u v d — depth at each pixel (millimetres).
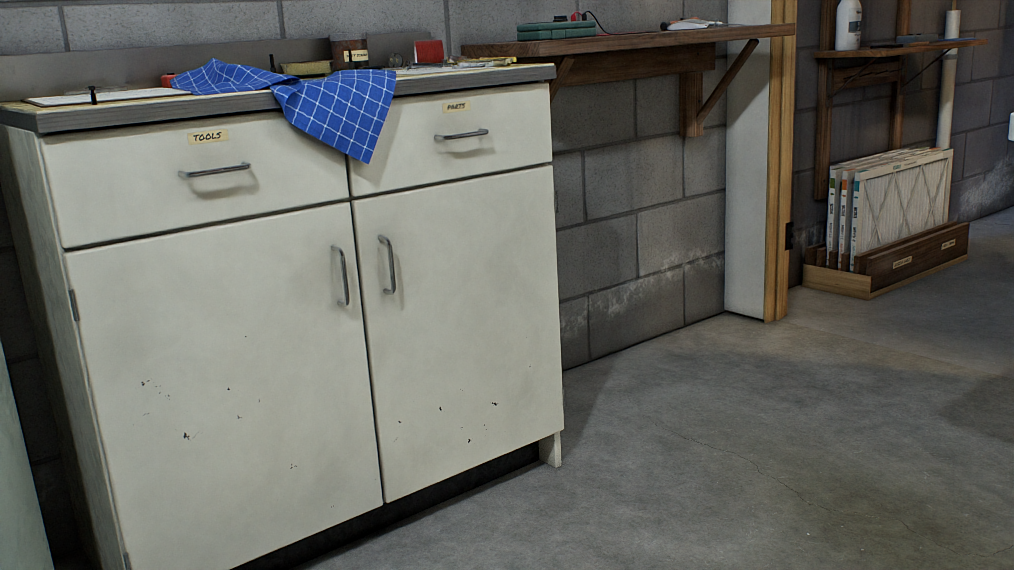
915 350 2426
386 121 1460
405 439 1607
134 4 1580
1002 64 3723
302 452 1478
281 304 1403
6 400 1142
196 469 1366
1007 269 3106
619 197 2440
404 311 1553
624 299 2530
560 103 2243
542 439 1914
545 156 1688
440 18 1978
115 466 1287
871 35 3066
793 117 2873
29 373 1584
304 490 1494
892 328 2603
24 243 1428
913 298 2860
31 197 1279
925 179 3106
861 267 2888
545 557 1580
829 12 2851
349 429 1527
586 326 2455
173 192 1266
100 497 1377
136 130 1219
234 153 1310
